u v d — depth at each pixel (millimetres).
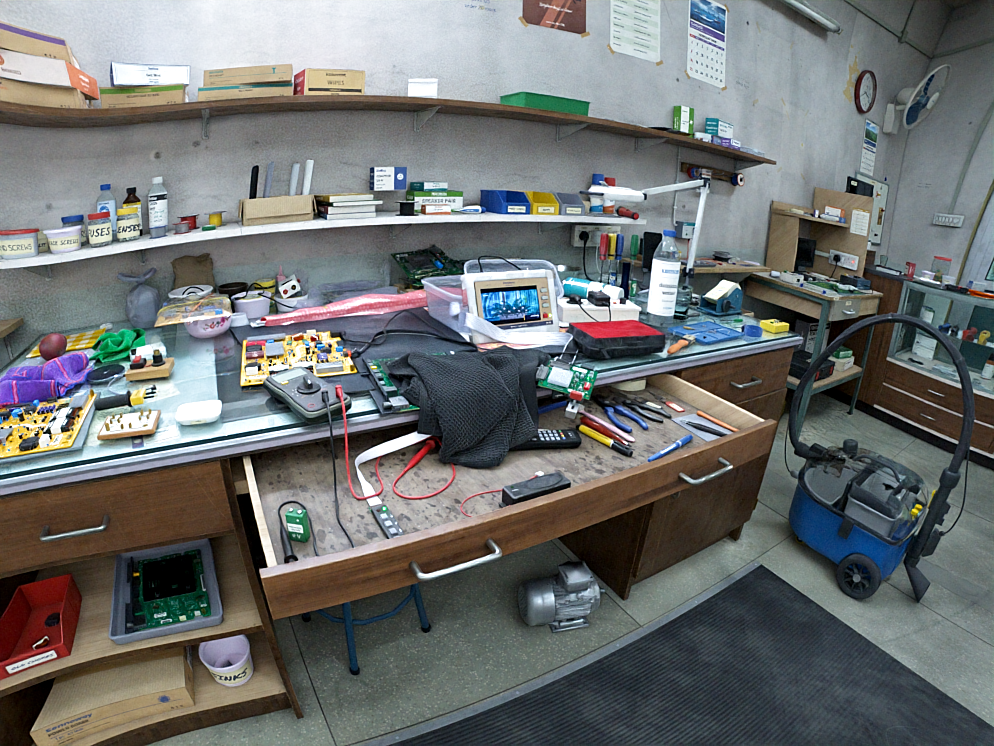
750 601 1501
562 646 1372
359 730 1075
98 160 1194
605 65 1894
